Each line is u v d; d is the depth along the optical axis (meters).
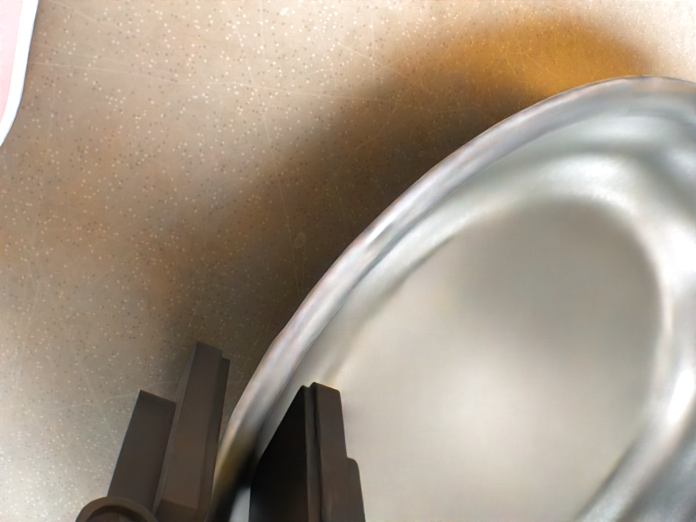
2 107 0.072
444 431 0.150
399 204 0.084
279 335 0.084
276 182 0.117
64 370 0.111
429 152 0.129
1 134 0.081
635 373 0.181
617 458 0.194
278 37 0.108
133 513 0.069
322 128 0.118
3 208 0.097
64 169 0.100
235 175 0.114
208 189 0.112
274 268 0.123
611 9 0.137
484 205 0.131
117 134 0.102
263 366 0.084
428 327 0.138
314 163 0.119
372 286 0.125
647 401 0.190
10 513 0.115
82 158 0.101
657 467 0.195
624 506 0.197
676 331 0.181
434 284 0.135
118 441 0.121
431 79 0.124
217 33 0.104
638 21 0.142
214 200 0.113
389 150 0.125
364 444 0.142
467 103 0.129
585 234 0.151
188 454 0.079
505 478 0.168
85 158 0.101
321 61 0.113
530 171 0.128
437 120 0.127
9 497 0.113
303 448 0.095
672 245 0.163
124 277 0.111
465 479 0.161
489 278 0.141
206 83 0.106
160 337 0.118
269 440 0.121
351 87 0.117
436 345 0.141
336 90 0.116
